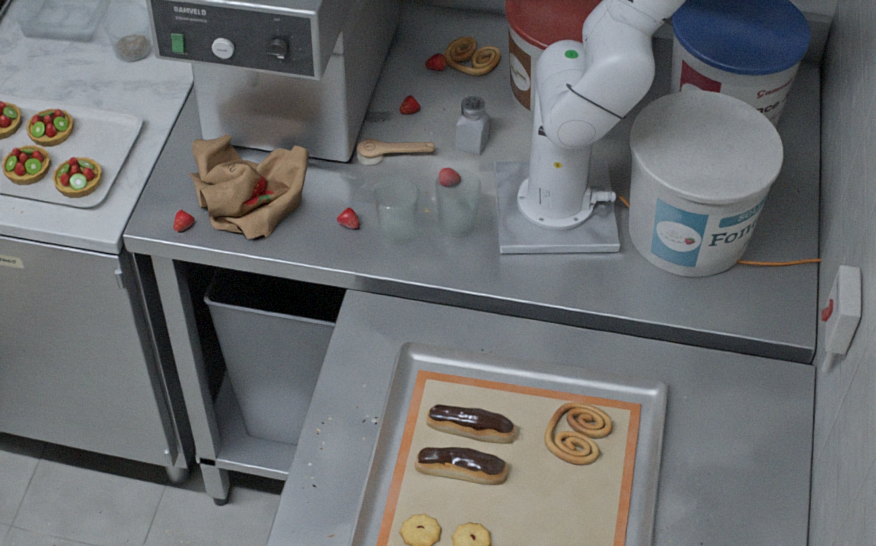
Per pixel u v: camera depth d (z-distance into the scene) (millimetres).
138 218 2197
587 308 2082
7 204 2216
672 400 1971
